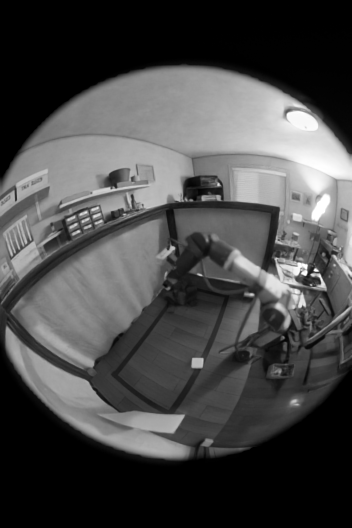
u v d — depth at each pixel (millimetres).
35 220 385
